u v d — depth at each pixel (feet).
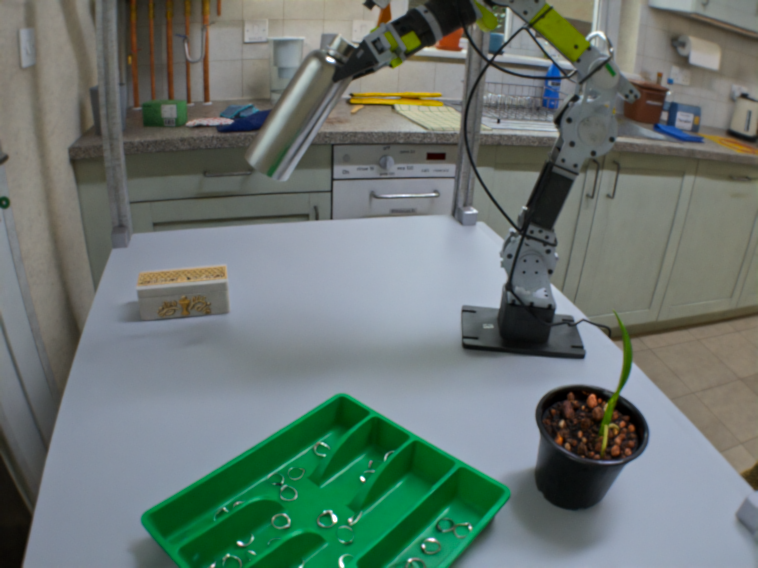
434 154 5.378
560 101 7.431
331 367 2.709
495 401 2.527
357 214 5.507
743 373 6.754
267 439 2.033
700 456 2.157
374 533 1.832
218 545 1.677
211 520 1.823
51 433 3.522
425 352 2.863
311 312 3.160
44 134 3.724
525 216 2.802
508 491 1.847
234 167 4.985
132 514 1.800
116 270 3.489
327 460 2.044
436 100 6.903
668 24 7.172
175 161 4.815
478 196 5.730
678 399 6.273
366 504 1.930
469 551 1.773
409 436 2.095
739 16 6.230
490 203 5.829
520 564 1.715
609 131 2.376
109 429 2.183
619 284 6.851
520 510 1.941
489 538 1.824
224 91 6.348
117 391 2.414
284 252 3.852
